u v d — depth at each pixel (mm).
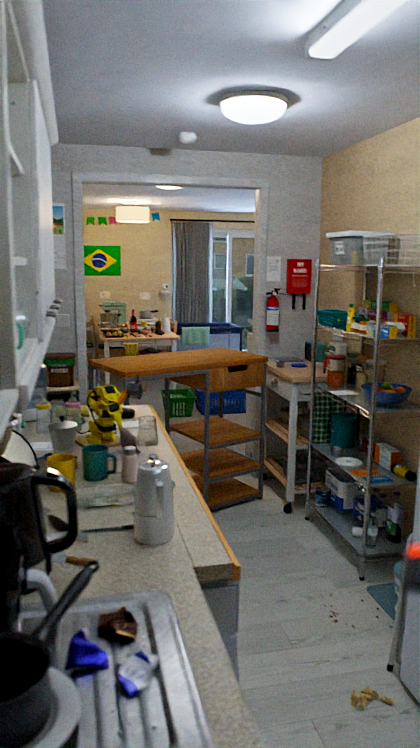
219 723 857
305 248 4181
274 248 4129
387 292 3303
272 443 4394
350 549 3079
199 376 3673
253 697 2141
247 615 2660
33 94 1547
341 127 3183
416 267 2724
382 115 2908
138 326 7489
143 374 3307
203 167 3917
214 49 2038
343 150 3770
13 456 1693
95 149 3742
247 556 3208
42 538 1212
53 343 3901
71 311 3890
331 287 4029
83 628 1007
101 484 1805
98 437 2183
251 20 1785
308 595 2826
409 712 2063
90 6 1689
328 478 3582
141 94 2598
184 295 8512
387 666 2285
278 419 4266
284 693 2163
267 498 4016
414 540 2080
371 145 3412
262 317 4185
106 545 1412
